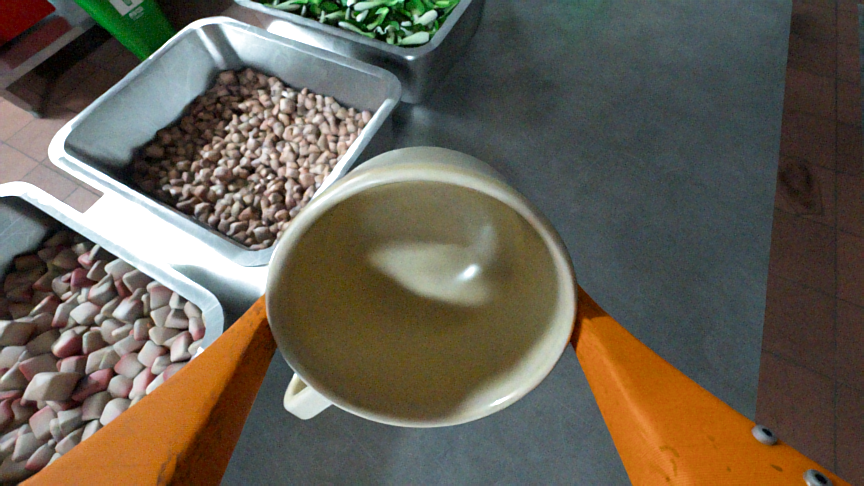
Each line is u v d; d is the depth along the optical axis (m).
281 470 0.290
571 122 0.444
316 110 0.418
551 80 0.480
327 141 0.398
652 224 0.375
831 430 0.940
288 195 0.362
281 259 0.079
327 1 0.450
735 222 0.372
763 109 0.440
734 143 0.418
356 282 0.138
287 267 0.085
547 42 0.515
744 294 0.337
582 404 0.301
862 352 1.022
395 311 0.144
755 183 0.392
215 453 0.066
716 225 0.371
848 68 1.532
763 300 0.334
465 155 0.102
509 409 0.302
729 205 0.381
